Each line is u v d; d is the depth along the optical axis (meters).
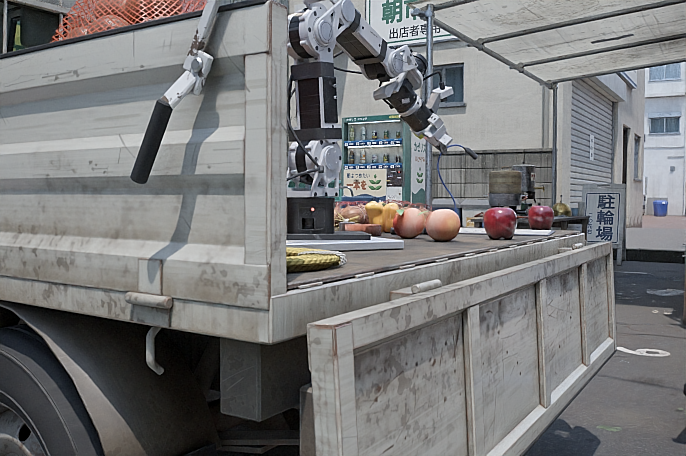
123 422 0.873
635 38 5.813
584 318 1.543
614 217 7.502
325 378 0.632
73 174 0.834
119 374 0.919
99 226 0.822
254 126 0.668
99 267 0.806
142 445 0.881
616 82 11.372
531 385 1.198
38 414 0.925
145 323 0.762
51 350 0.888
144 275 0.757
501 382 1.059
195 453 0.935
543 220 1.846
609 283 1.843
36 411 0.927
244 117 0.688
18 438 1.014
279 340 0.679
